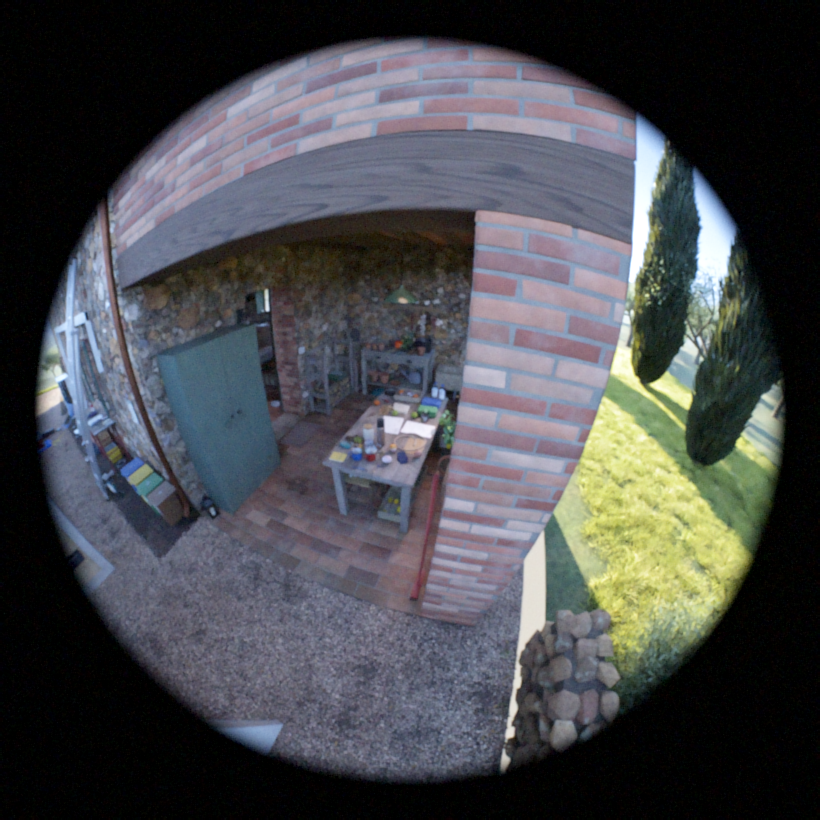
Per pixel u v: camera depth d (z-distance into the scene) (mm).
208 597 1542
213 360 1961
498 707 1024
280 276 3052
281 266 3008
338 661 1340
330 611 1717
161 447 1833
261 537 2259
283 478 3051
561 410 758
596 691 676
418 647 1497
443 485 1206
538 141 416
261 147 568
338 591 1897
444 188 559
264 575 1904
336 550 2275
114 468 2531
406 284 4500
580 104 314
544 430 804
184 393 1704
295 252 3175
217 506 2483
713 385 2556
